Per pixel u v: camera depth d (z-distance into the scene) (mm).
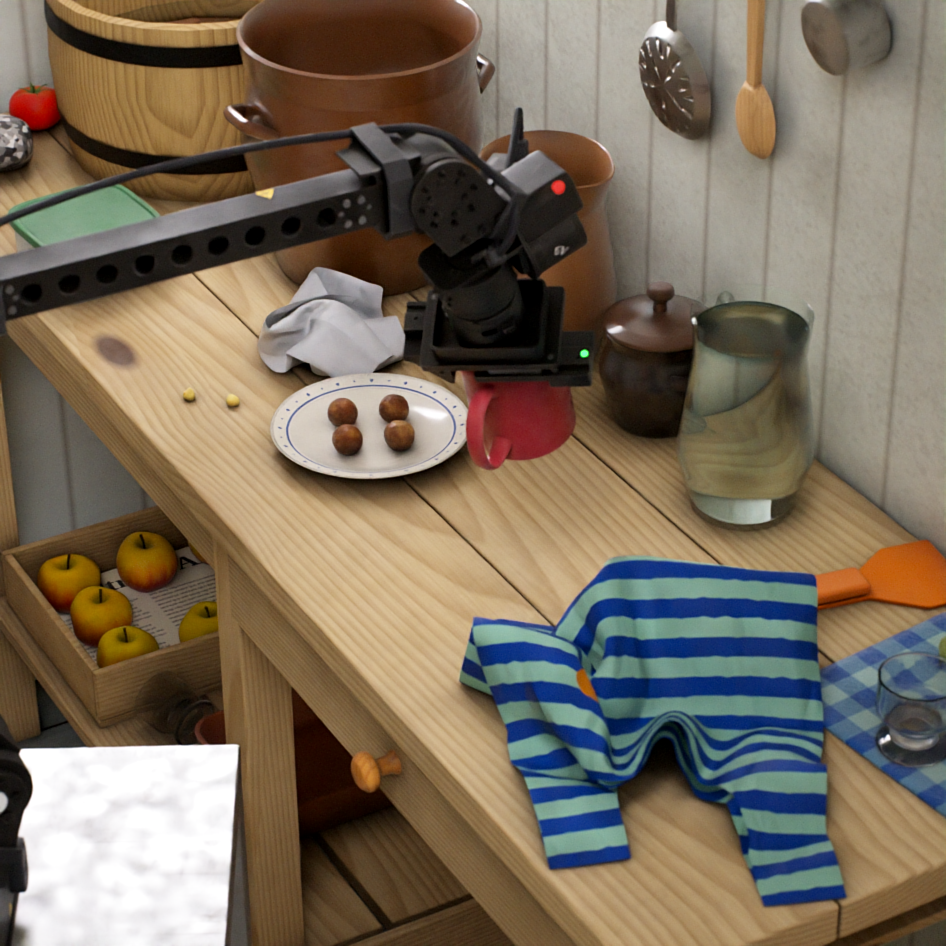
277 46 2783
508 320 2090
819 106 2361
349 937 2836
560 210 2044
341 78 2605
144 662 3113
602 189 2541
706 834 2074
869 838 2069
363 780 2265
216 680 3178
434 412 2560
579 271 2576
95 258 1903
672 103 2504
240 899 2400
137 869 2225
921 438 2363
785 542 2398
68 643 3147
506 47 2822
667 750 2158
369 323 2652
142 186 2945
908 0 2211
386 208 1989
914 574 2350
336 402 2535
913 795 2111
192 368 2652
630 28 2598
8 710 3430
